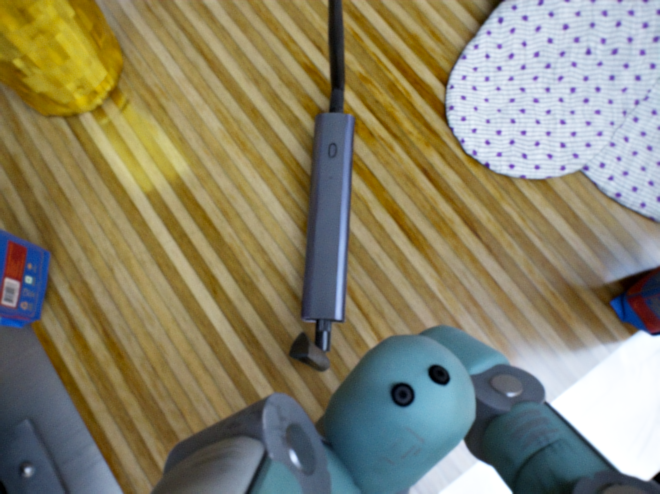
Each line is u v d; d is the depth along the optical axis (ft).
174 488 0.193
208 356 0.788
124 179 0.872
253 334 0.794
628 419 0.743
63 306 0.818
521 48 0.863
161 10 0.961
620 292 0.788
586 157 0.823
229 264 0.825
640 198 0.814
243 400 0.768
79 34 0.766
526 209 0.830
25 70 0.751
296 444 0.236
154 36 0.947
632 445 0.734
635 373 0.760
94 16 0.798
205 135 0.888
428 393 0.251
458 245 0.818
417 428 0.249
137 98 0.913
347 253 0.782
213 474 0.191
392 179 0.853
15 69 0.745
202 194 0.859
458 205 0.836
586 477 0.285
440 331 0.417
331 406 0.291
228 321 0.801
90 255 0.838
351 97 0.896
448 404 0.251
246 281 0.817
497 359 0.387
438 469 0.732
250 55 0.927
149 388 0.778
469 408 0.263
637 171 0.826
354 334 0.788
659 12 0.800
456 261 0.812
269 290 0.811
